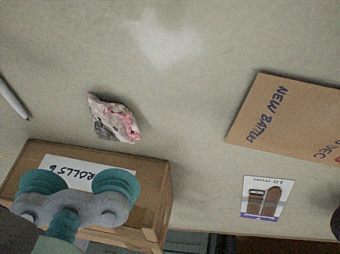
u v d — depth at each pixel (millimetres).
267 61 184
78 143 343
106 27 187
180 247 1870
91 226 329
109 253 2093
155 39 187
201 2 159
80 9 179
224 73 200
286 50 174
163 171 323
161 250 384
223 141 275
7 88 264
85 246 3492
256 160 293
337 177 289
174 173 361
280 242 1878
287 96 201
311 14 152
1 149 410
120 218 164
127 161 332
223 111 236
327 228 417
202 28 173
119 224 167
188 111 246
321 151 250
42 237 117
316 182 307
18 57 230
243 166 309
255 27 165
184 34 179
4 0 185
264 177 319
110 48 202
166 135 286
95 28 189
